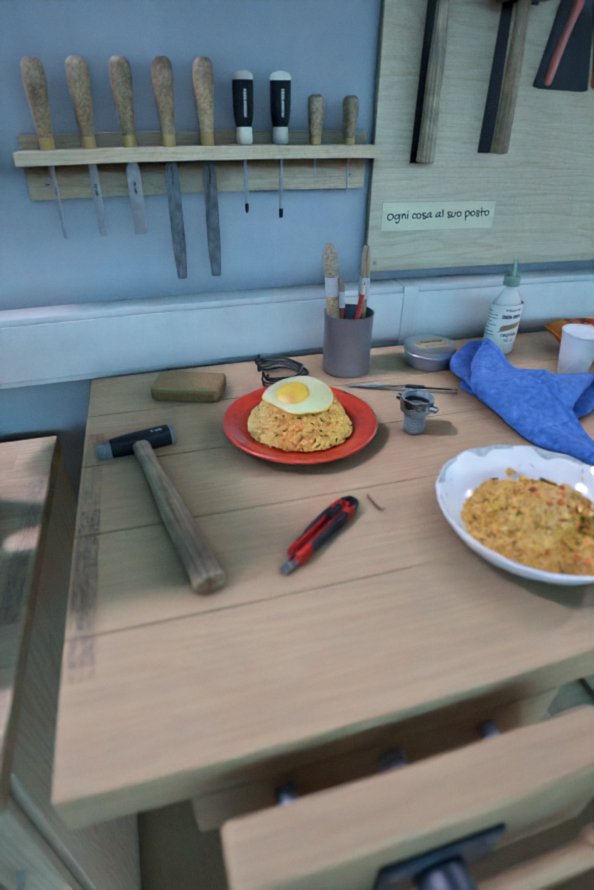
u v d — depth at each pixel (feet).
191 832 3.504
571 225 3.432
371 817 1.085
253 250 3.002
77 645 1.438
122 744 1.208
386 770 1.383
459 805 1.103
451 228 3.208
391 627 1.503
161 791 1.189
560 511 1.685
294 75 2.574
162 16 2.295
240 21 2.387
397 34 2.549
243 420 2.428
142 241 2.807
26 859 1.729
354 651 1.434
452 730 1.454
